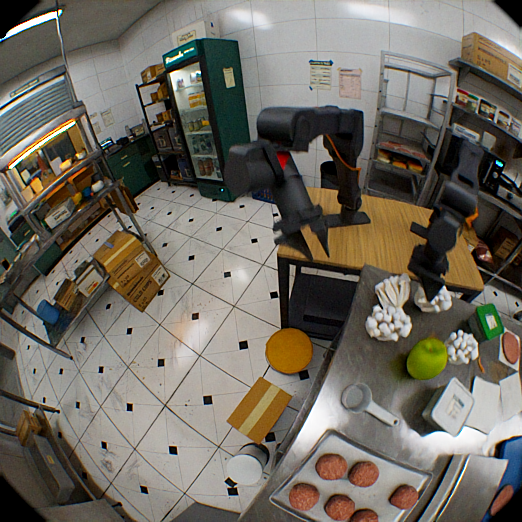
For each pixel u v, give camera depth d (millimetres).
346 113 330
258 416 761
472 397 212
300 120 235
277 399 814
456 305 422
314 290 1236
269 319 1397
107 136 2364
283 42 1180
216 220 2212
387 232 696
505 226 1140
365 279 526
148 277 1478
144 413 943
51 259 1917
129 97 2325
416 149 1186
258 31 1146
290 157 294
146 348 1274
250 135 2187
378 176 1598
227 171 266
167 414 957
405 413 283
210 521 386
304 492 185
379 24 698
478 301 1197
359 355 393
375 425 283
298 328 1182
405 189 1443
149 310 1498
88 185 1250
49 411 680
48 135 661
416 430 248
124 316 1462
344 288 1223
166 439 838
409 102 1110
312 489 191
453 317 401
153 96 1815
